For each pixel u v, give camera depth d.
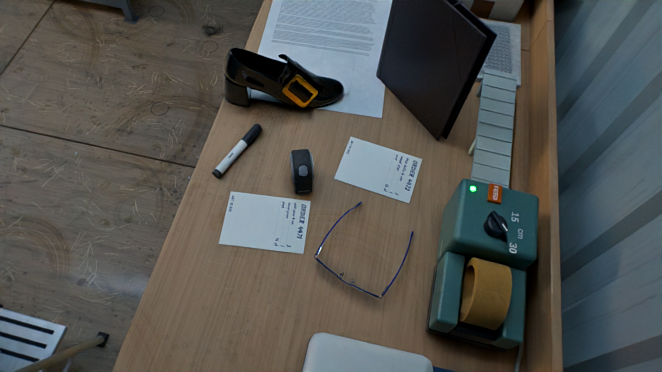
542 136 0.921
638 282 0.671
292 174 0.866
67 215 1.814
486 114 0.941
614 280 0.758
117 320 1.640
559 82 1.116
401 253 0.857
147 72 2.169
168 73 2.173
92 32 2.266
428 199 0.913
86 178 1.894
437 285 0.773
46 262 1.723
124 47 2.233
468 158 0.964
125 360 0.745
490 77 0.989
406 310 0.808
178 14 2.356
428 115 0.959
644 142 0.758
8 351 1.352
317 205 0.894
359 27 1.123
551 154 0.869
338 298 0.811
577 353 0.788
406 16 0.870
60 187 1.869
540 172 0.892
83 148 1.959
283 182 0.913
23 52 2.184
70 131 1.995
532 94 1.031
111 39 2.252
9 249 1.738
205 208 0.878
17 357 1.346
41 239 1.763
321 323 0.790
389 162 0.947
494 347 0.761
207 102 2.107
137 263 1.740
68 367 1.428
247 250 0.843
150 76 2.159
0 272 1.696
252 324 0.783
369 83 1.043
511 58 1.088
